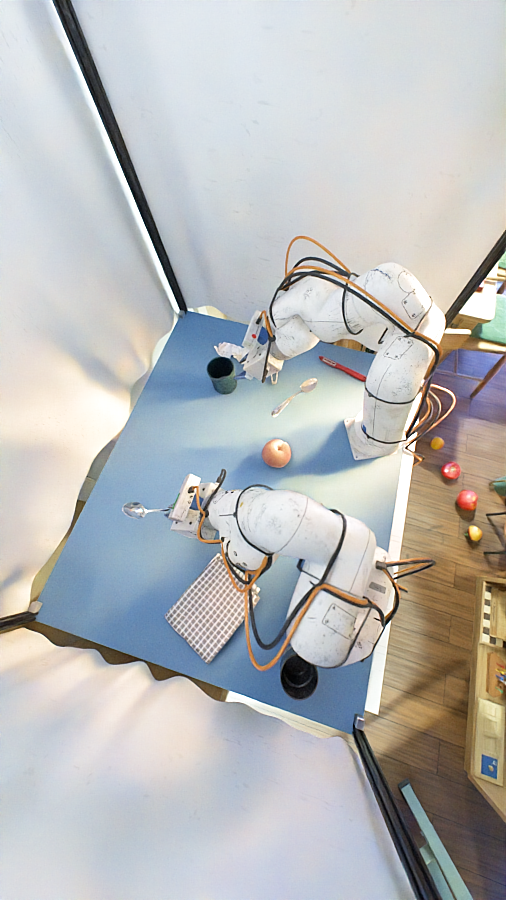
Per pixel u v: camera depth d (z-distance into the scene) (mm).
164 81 535
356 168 580
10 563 681
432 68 448
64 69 516
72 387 697
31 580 766
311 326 566
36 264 571
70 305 666
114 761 426
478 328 1564
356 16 419
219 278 919
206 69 514
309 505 363
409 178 576
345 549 360
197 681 1173
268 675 702
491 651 1415
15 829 325
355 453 883
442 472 1745
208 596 700
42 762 394
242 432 912
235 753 520
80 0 476
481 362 2059
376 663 713
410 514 1709
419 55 441
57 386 659
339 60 458
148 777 424
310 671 669
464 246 658
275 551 360
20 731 449
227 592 707
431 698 1417
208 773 465
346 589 352
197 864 333
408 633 1508
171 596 759
